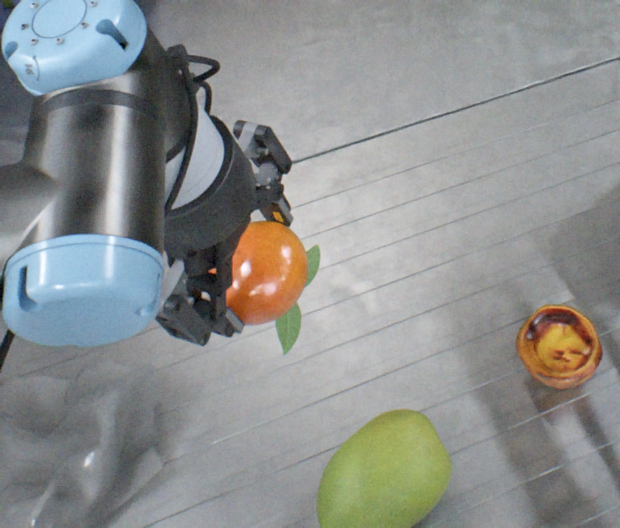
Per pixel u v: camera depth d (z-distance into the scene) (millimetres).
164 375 779
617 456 703
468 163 972
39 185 360
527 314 811
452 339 794
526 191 933
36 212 353
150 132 398
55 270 336
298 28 1191
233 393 762
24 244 348
